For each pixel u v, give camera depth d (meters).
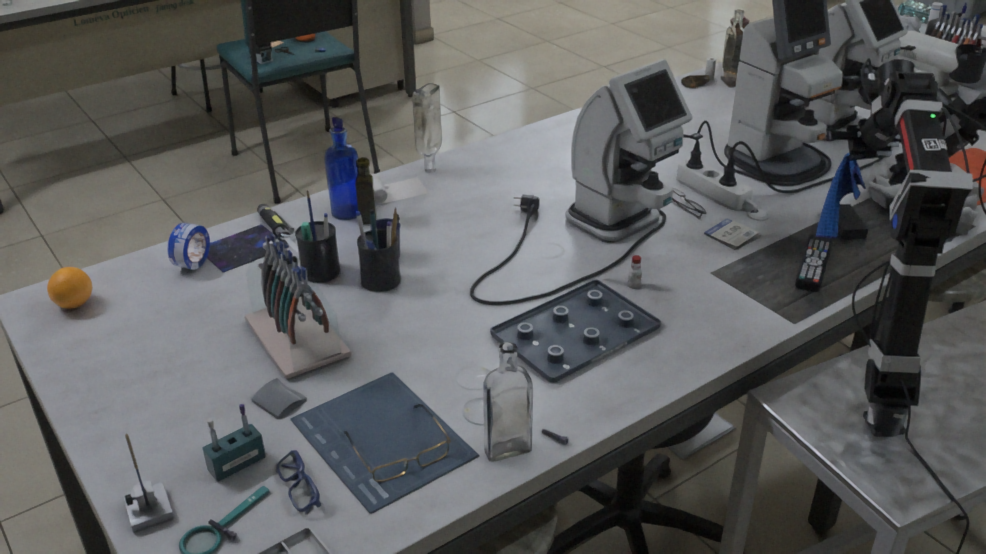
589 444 1.546
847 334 1.920
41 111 4.488
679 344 1.760
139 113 4.460
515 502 1.487
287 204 2.201
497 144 2.448
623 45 5.136
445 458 1.519
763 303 1.862
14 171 3.990
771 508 2.433
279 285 1.682
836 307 1.852
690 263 1.984
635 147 1.921
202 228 1.970
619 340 1.765
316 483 1.480
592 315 1.830
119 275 1.963
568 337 1.773
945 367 1.792
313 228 1.941
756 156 2.314
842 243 2.041
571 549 2.331
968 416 1.681
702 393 1.676
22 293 1.913
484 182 2.281
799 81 2.155
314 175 3.939
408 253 2.024
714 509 2.432
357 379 1.685
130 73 4.046
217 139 4.226
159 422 1.598
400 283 1.931
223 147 4.160
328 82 4.385
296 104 4.531
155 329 1.811
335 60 3.700
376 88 4.681
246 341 1.778
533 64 4.923
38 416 2.022
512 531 1.716
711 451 2.603
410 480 1.480
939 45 2.633
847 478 1.561
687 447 2.611
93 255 3.447
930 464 1.585
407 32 4.407
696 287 1.911
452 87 4.684
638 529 2.217
